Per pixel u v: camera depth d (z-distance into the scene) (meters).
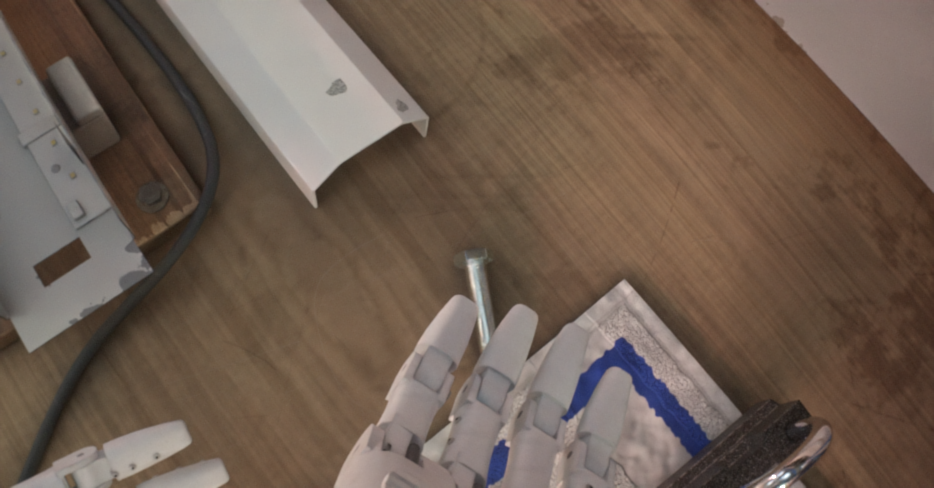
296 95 0.380
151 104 0.407
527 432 0.217
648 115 0.442
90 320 0.361
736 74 0.461
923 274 0.427
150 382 0.355
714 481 0.315
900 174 0.451
